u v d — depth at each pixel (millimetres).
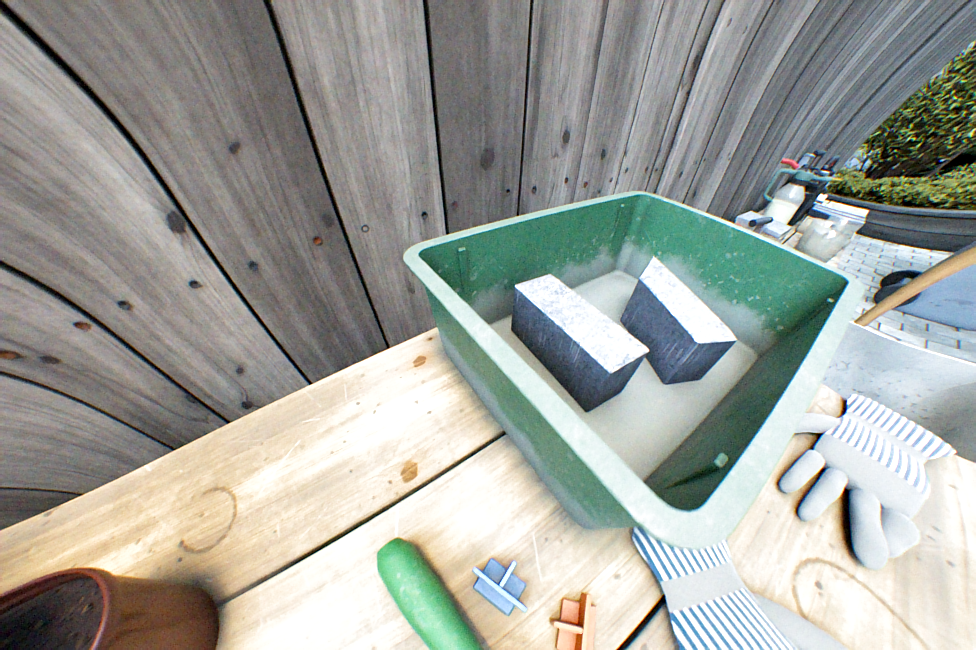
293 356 374
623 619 181
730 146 708
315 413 316
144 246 204
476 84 280
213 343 296
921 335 1483
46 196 157
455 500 249
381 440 292
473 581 205
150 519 225
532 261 372
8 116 138
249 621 178
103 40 138
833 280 253
